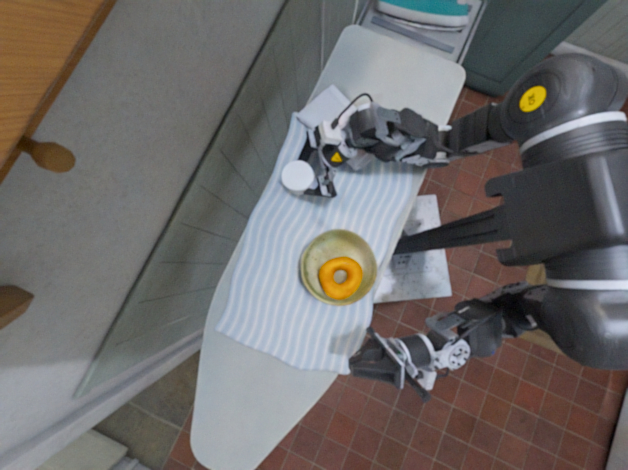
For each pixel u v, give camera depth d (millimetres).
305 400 555
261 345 569
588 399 1374
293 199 613
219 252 782
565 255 301
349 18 1040
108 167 323
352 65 659
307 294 583
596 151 259
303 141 632
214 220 656
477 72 1450
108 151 314
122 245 402
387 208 609
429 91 649
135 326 523
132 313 485
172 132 400
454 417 1364
